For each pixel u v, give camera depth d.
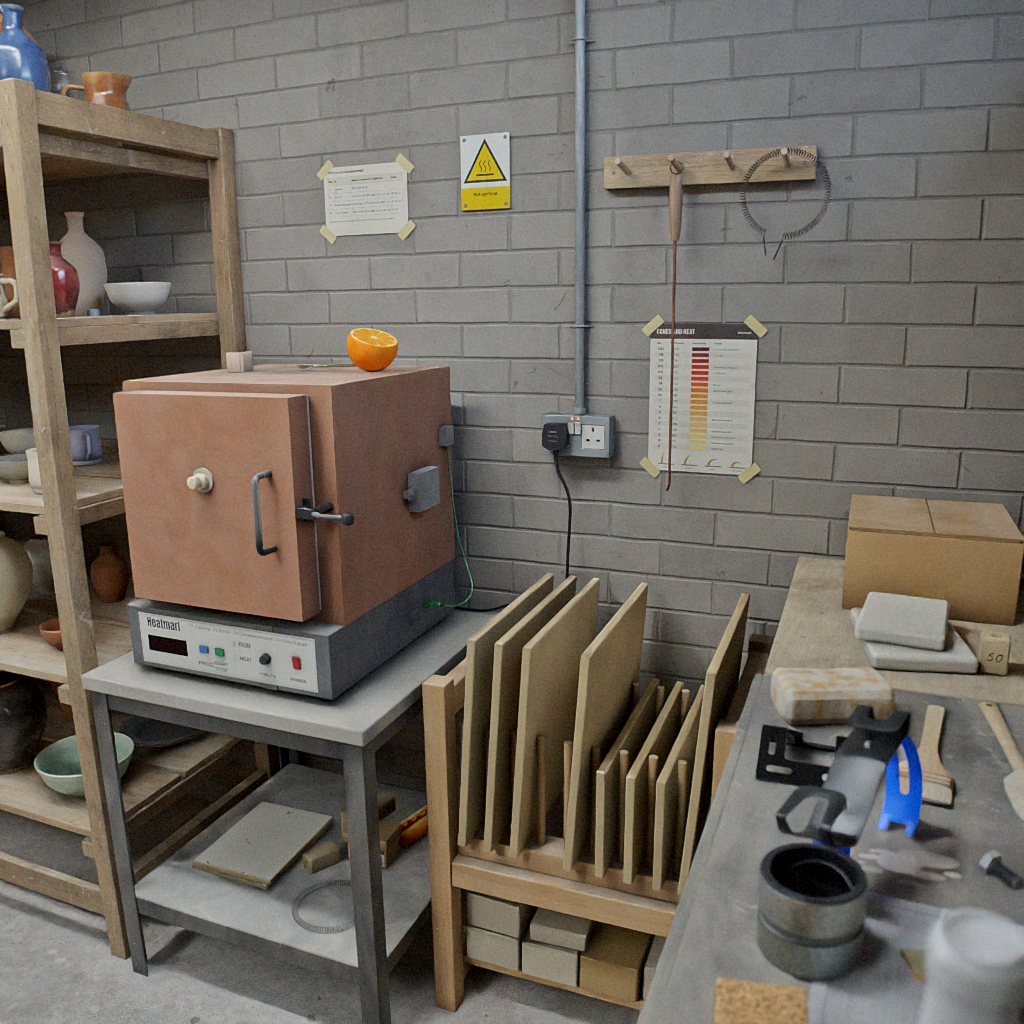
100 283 2.083
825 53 1.565
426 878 1.887
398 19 1.843
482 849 1.690
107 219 2.238
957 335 1.587
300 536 1.505
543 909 1.759
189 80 2.062
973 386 1.595
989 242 1.535
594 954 1.684
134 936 1.847
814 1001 0.629
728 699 1.677
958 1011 0.288
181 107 2.086
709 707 1.421
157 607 1.677
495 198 1.844
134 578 1.656
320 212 2.009
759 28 1.596
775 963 0.664
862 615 1.277
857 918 0.645
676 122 1.686
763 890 0.669
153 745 2.217
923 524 1.423
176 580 1.617
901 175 1.564
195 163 2.003
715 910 0.733
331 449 1.506
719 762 1.440
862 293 1.631
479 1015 1.763
